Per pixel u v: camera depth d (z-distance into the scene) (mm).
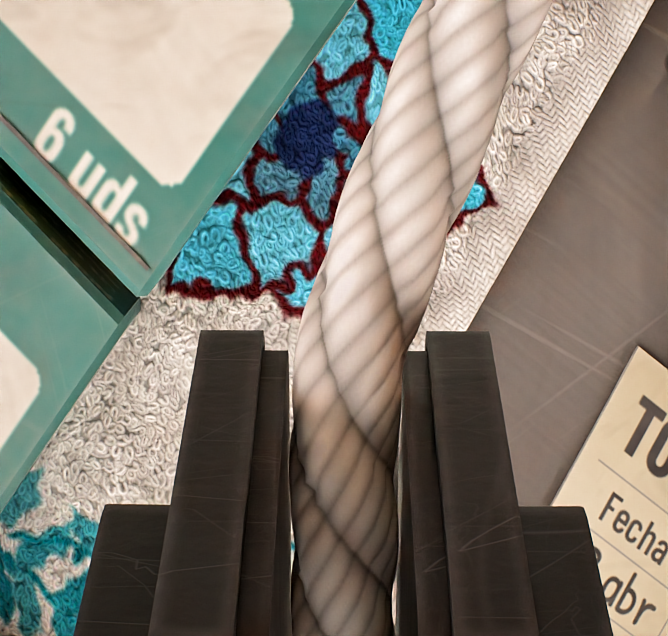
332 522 120
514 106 252
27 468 234
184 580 95
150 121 227
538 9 111
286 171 253
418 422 114
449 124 111
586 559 112
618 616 264
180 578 95
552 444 262
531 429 262
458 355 120
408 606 108
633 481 261
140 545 114
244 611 95
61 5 226
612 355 260
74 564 260
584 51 251
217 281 255
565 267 259
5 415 232
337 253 115
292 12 226
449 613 94
